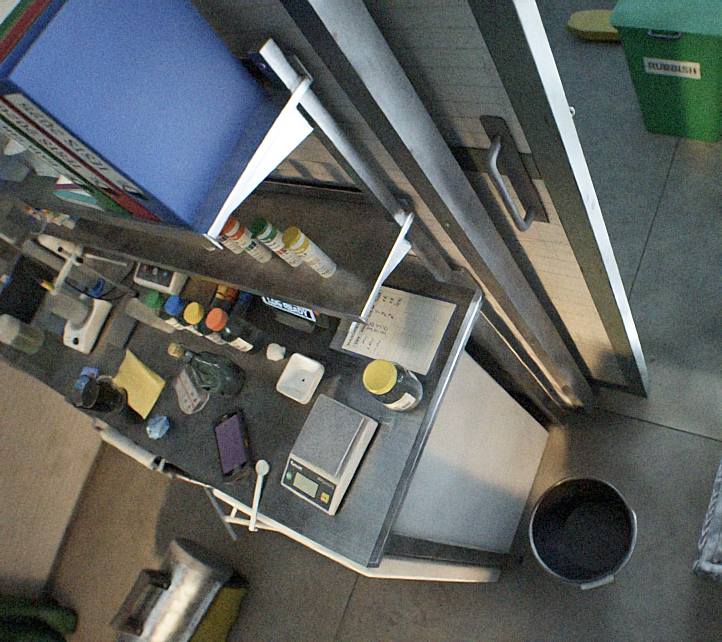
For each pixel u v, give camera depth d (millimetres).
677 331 1963
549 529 1687
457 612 1759
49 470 2103
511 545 1808
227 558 2007
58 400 2108
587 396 1825
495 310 1248
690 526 1711
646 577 1681
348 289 850
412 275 1163
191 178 554
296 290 875
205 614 1781
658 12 1764
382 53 650
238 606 1899
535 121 773
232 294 1247
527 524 1824
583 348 1640
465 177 894
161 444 1164
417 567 1229
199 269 954
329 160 847
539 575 1752
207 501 2124
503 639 1697
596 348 1602
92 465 2307
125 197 544
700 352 1916
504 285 1111
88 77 421
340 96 678
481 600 1759
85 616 2048
